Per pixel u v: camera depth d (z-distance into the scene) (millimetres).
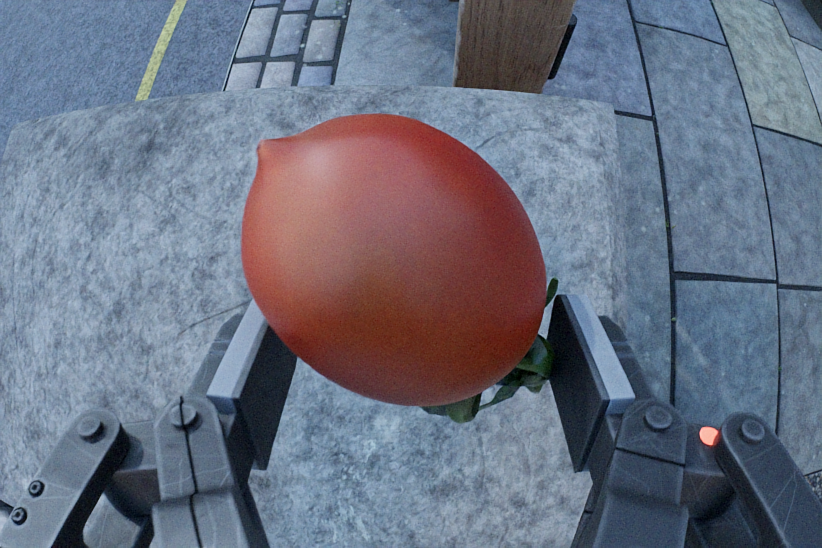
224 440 67
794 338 1131
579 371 90
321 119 225
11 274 210
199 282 208
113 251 212
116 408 193
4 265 212
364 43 1330
